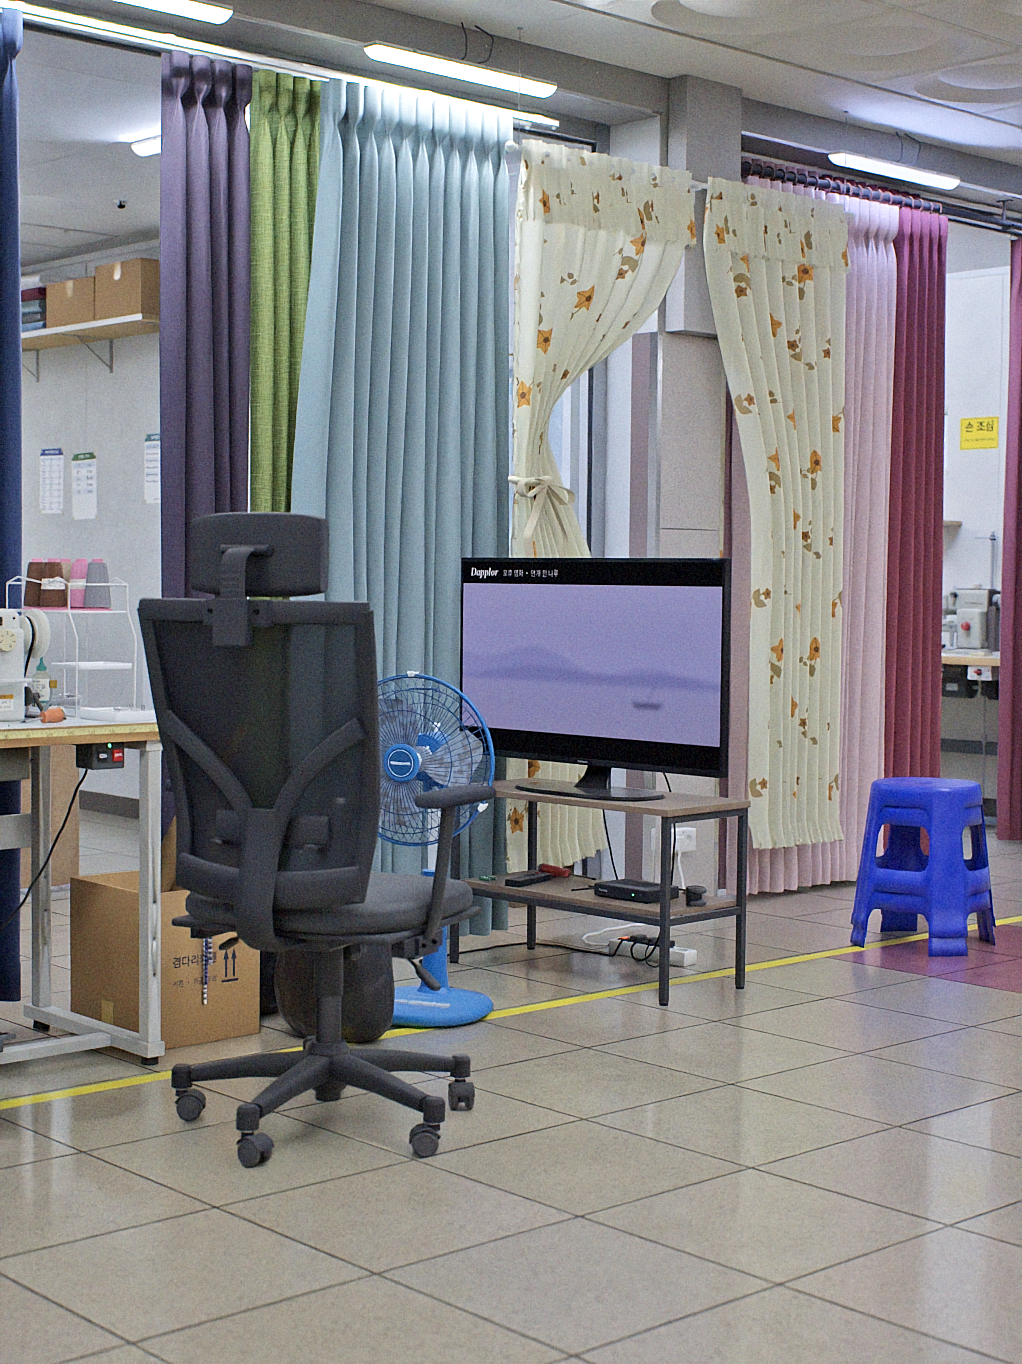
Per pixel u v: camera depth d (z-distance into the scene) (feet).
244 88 18.032
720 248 20.981
